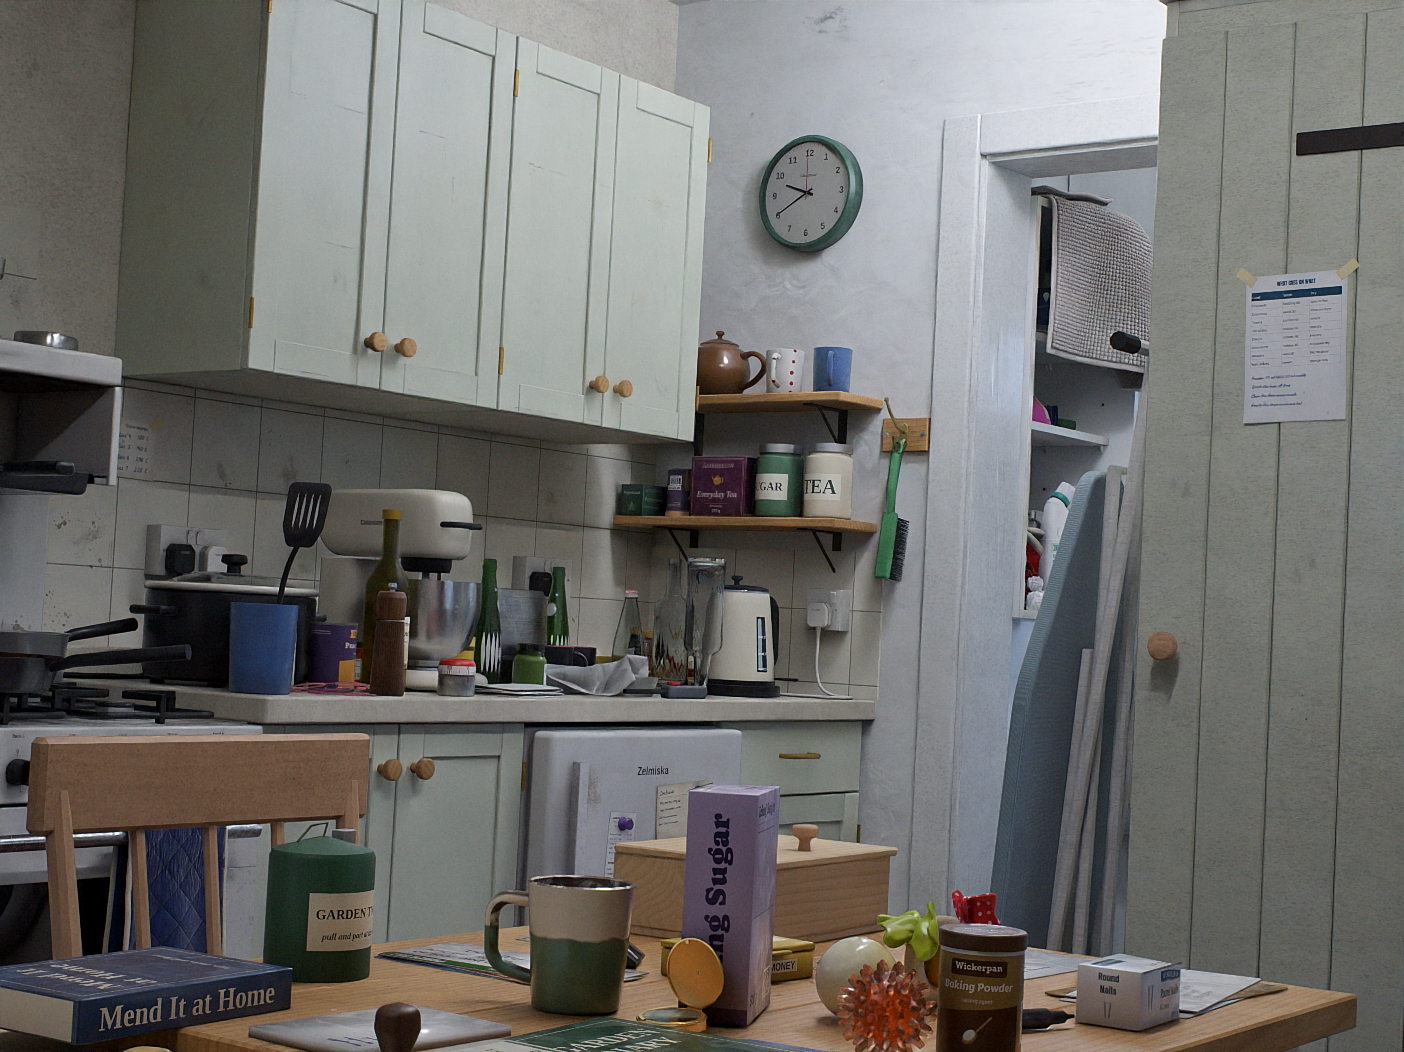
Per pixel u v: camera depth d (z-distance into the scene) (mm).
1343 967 2957
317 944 1697
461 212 3900
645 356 4332
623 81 4253
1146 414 3187
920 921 1722
